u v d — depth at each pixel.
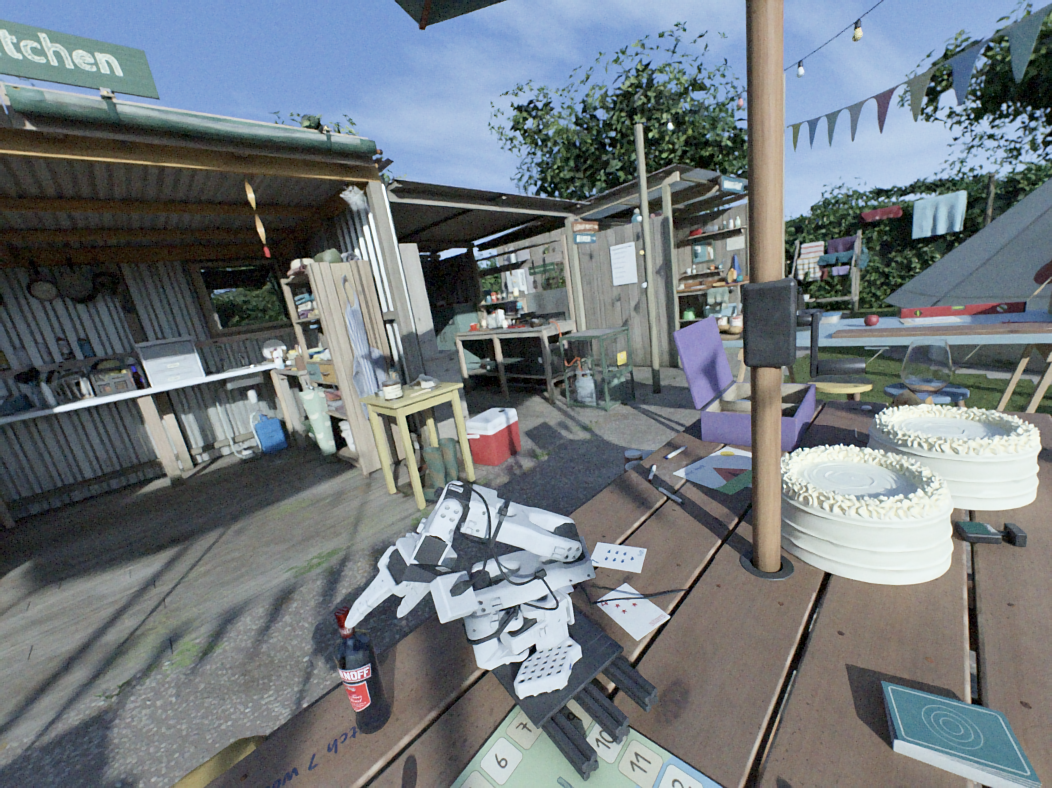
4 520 3.272
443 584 0.366
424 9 1.127
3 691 1.606
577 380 4.135
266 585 2.022
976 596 0.529
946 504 0.554
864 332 1.961
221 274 4.182
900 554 0.551
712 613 0.560
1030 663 0.436
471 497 0.423
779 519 0.601
